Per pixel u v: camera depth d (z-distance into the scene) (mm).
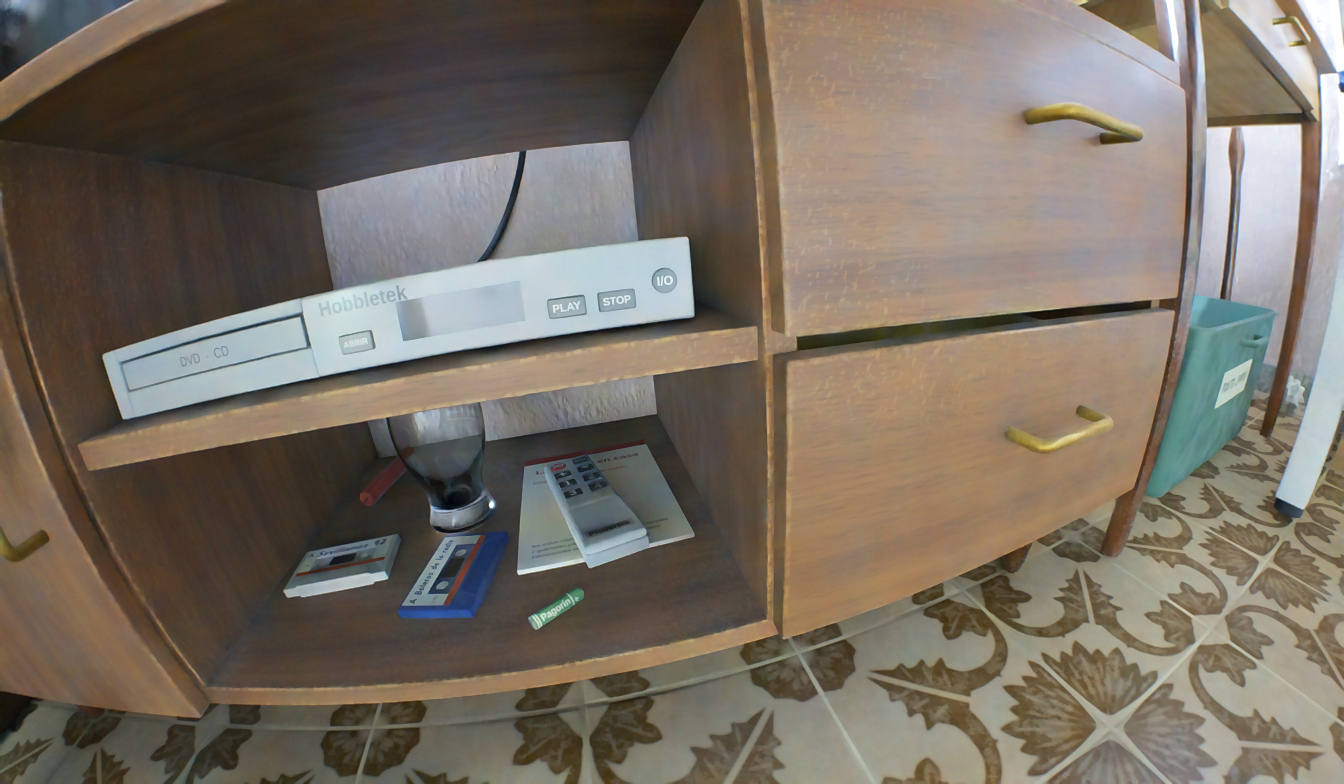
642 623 285
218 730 269
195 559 229
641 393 663
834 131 176
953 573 287
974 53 176
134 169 186
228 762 242
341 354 198
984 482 265
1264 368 714
